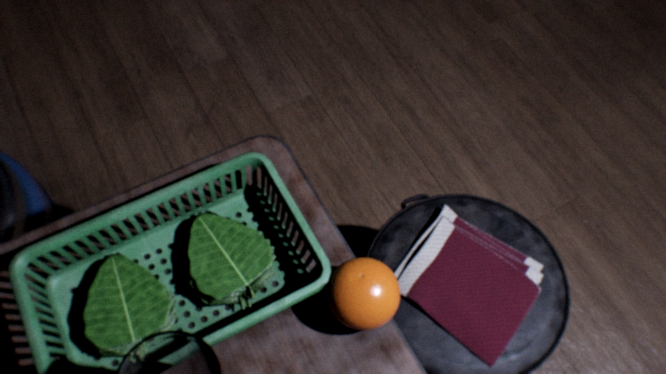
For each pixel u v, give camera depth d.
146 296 0.626
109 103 1.683
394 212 1.517
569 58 1.770
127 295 0.626
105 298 0.624
